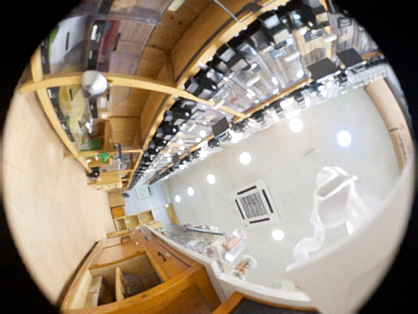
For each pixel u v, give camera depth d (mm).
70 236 438
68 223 480
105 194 3046
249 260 586
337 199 183
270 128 1914
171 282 319
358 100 662
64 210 477
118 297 221
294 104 910
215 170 3050
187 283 334
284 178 1830
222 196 2974
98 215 1558
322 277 51
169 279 339
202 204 3633
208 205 3424
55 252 186
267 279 2056
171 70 576
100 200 2074
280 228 1909
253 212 2326
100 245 800
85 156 852
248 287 258
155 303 225
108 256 569
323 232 388
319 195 276
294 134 1612
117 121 1136
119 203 3633
